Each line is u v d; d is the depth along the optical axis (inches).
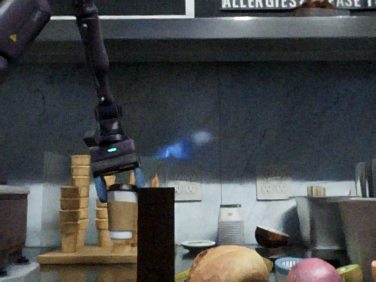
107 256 34.74
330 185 47.50
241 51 42.56
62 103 48.72
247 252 22.04
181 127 48.38
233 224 41.89
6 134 48.14
